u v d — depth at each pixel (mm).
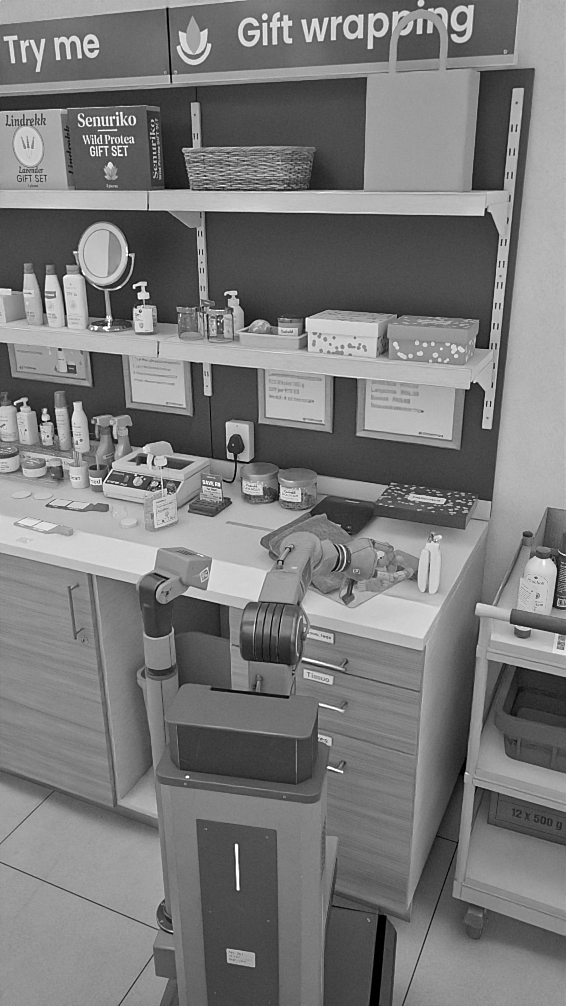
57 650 2170
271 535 1984
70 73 2138
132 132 2056
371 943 1727
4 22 2321
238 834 1178
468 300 2030
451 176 1756
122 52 2056
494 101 1848
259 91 2066
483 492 2192
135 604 2226
